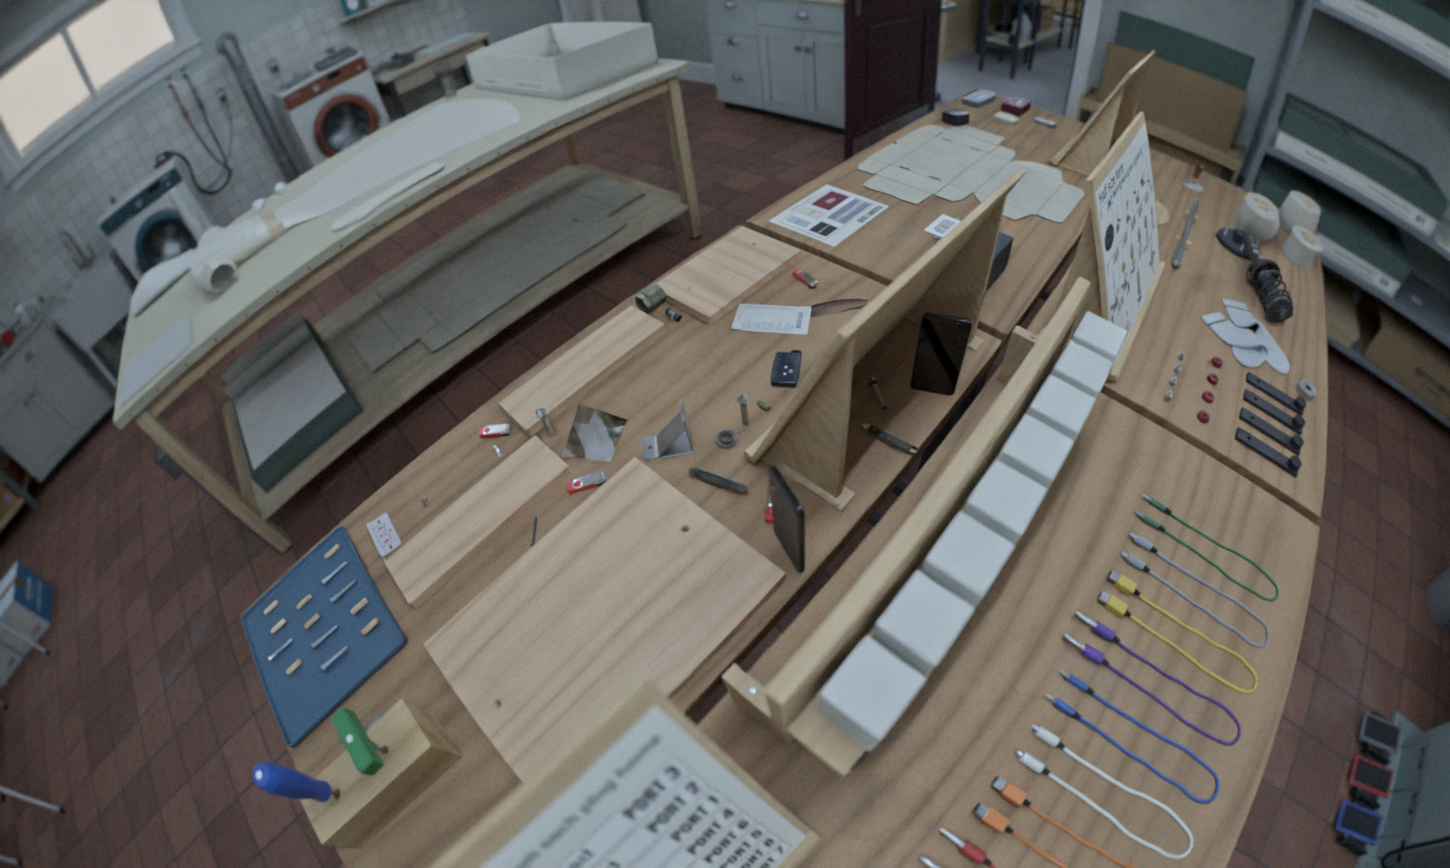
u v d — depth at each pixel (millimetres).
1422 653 1012
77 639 1484
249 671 1444
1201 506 658
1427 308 1410
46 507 2053
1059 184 1222
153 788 1130
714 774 370
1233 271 985
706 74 4262
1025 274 1002
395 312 2259
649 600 652
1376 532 1325
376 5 2852
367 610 678
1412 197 1184
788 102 3406
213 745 1264
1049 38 5236
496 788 533
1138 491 689
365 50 3127
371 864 466
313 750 552
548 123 1762
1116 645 566
